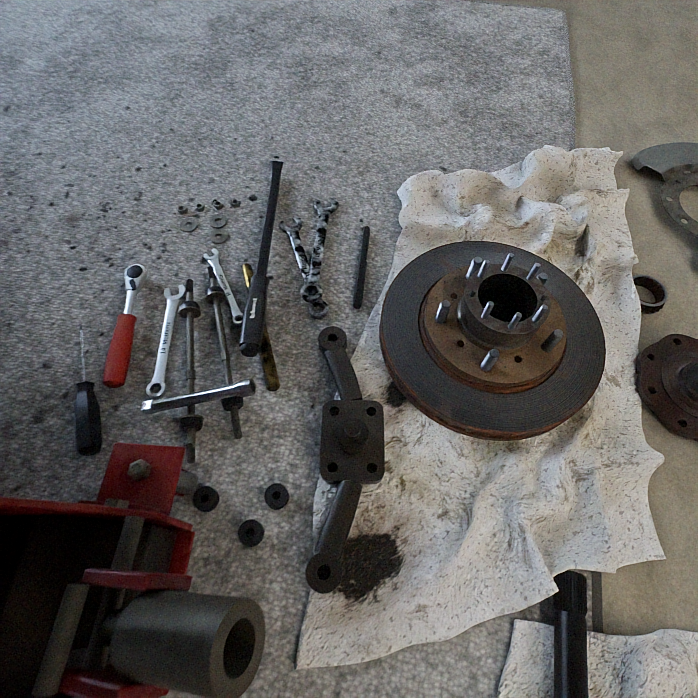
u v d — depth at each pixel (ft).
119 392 1.996
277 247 2.403
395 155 2.761
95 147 2.778
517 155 2.768
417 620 1.566
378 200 2.575
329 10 3.583
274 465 1.845
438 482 1.804
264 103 3.001
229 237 2.434
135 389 2.003
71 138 2.817
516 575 1.613
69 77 3.127
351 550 1.679
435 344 1.909
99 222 2.480
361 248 2.363
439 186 2.491
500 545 1.685
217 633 0.927
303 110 2.968
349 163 2.723
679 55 3.331
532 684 1.486
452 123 2.913
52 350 2.095
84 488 1.796
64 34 3.390
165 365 2.042
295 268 2.335
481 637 1.563
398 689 1.492
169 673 0.940
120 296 2.244
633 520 1.746
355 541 1.692
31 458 1.852
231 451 1.872
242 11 3.567
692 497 1.807
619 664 1.498
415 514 1.745
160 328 2.156
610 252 2.273
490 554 1.676
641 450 1.798
